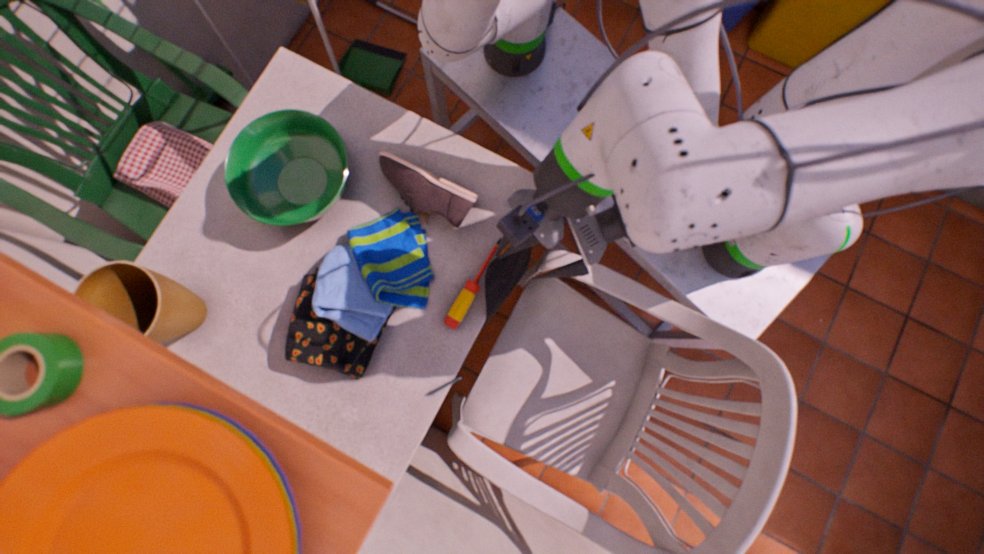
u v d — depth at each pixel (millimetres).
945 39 435
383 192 784
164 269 764
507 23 726
